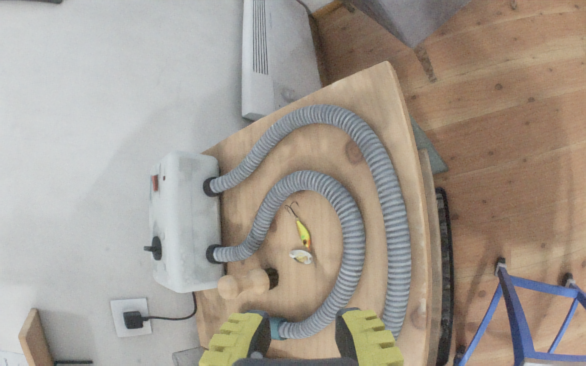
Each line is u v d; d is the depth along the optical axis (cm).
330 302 24.1
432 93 84.8
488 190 67.8
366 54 106.9
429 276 20.5
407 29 54.8
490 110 67.7
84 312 31.4
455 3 47.5
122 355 34.0
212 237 38.8
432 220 47.0
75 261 33.3
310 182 27.7
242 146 40.7
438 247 45.2
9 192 23.6
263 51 76.7
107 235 40.1
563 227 42.4
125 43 47.6
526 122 56.7
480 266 66.0
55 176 33.1
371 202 24.9
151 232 40.2
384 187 21.8
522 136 58.2
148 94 52.3
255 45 75.5
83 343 28.4
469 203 72.7
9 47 19.9
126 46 47.8
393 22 52.7
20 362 10.2
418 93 89.1
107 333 33.6
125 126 47.0
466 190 73.9
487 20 63.3
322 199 29.1
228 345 8.5
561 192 44.7
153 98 53.2
